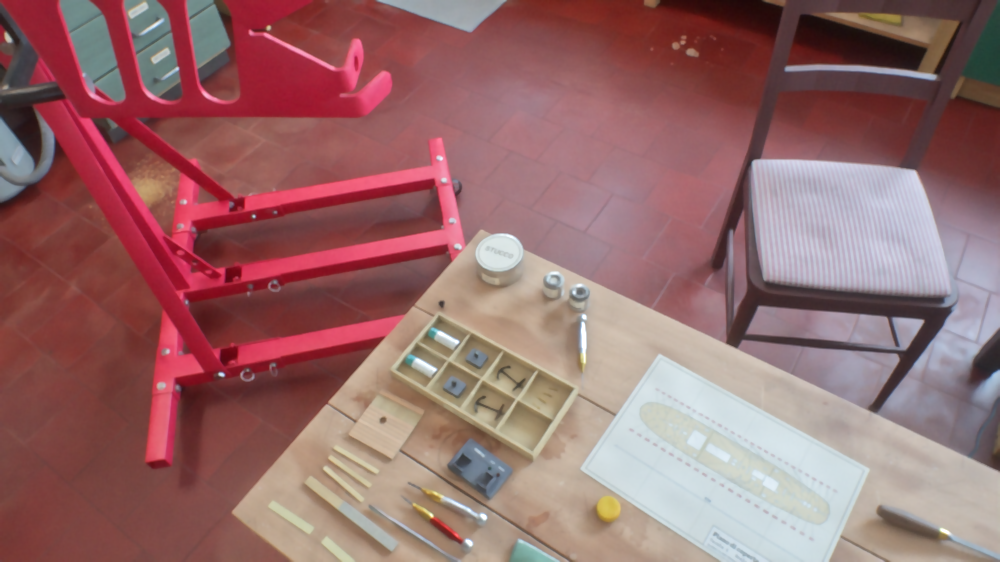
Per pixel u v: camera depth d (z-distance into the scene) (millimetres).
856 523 834
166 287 1630
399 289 2068
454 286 1087
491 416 942
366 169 2395
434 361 1000
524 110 2547
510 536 847
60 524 1675
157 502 1699
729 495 864
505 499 876
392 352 1018
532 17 2913
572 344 1011
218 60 2785
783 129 2412
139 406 1867
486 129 2493
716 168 2312
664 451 904
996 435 1692
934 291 1398
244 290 1978
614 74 2649
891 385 1665
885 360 1839
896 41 2695
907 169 1629
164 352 1806
